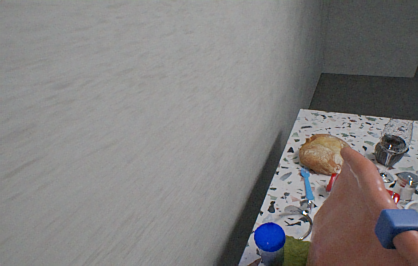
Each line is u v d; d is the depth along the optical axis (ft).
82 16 0.930
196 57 1.706
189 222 2.009
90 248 1.138
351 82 12.255
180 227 1.885
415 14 11.005
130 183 1.311
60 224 0.983
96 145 1.078
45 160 0.891
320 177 2.858
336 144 2.881
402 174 2.367
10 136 0.782
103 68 1.048
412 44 11.579
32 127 0.835
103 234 1.195
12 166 0.800
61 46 0.878
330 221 1.431
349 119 3.995
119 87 1.142
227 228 2.937
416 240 0.883
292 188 2.738
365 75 12.998
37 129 0.850
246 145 3.094
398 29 11.507
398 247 0.920
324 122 3.969
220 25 1.952
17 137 0.800
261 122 3.582
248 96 2.860
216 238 2.648
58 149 0.927
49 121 0.882
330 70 13.632
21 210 0.846
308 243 2.095
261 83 3.263
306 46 6.645
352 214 1.295
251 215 3.949
